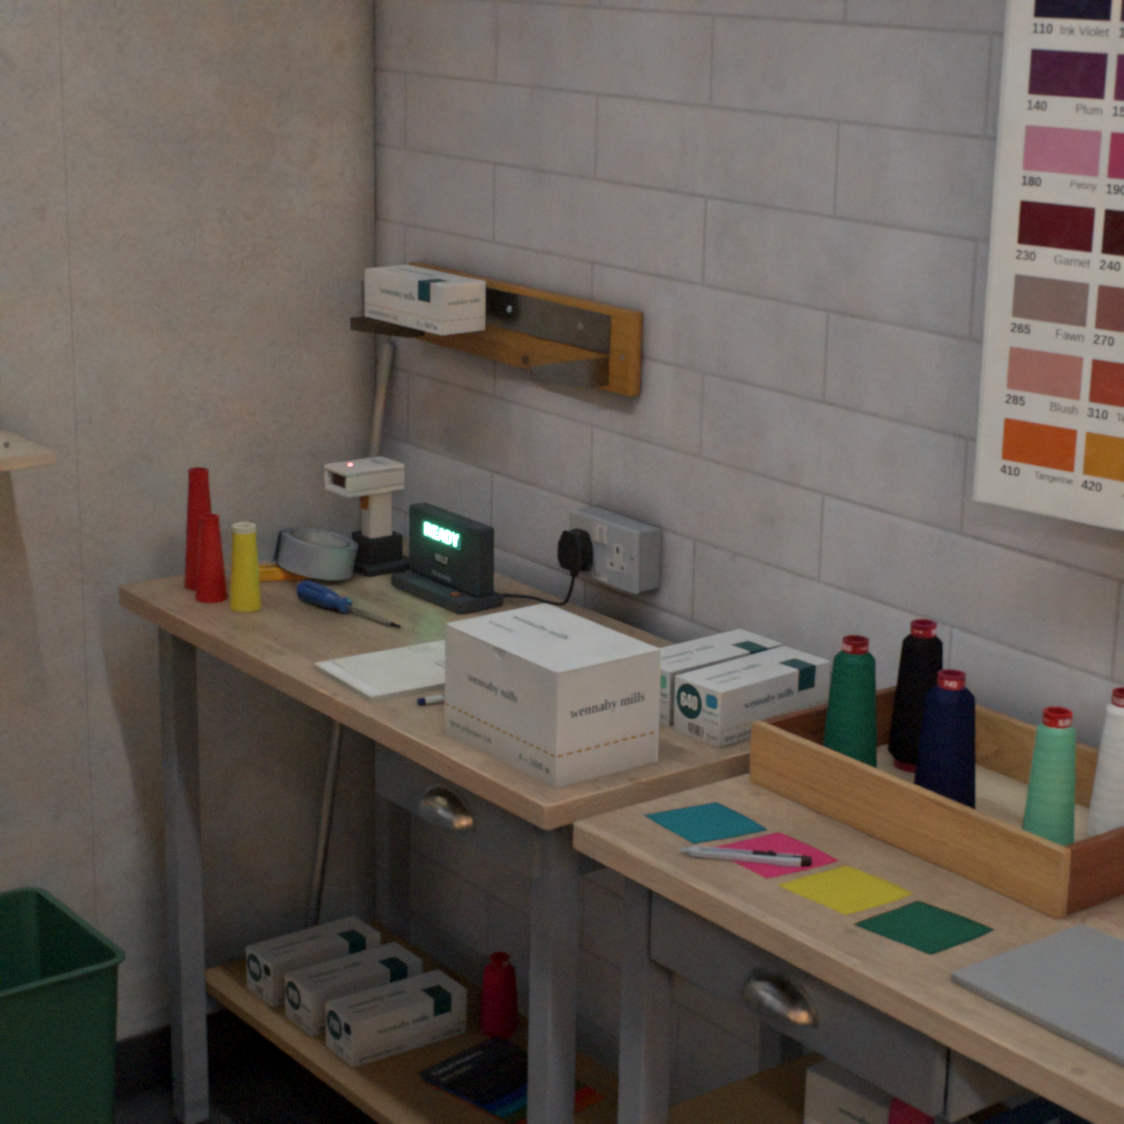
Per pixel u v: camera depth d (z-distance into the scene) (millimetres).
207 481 3124
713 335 2833
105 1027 3018
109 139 3115
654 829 2349
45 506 3183
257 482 3387
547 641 2523
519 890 3373
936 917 2151
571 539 3013
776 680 2625
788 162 2679
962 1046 1950
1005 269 2287
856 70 2568
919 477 2585
